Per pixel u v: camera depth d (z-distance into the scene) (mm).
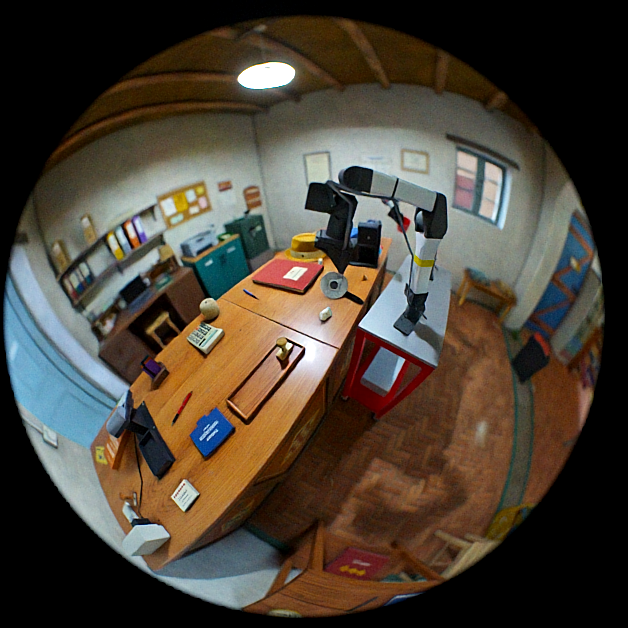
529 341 696
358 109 981
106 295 1069
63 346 388
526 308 938
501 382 893
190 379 464
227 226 2196
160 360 525
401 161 1282
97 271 889
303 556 275
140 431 289
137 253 1303
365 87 655
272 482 515
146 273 1415
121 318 1115
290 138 1675
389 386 945
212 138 1314
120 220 847
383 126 1043
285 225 2948
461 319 1590
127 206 944
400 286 751
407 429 953
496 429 620
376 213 1984
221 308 711
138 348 1203
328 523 541
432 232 323
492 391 884
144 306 1182
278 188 2449
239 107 1026
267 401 408
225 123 1277
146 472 211
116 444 221
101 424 673
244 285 822
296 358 480
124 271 1219
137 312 1126
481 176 810
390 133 1078
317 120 1313
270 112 1369
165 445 292
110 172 515
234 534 387
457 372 1160
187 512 159
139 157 717
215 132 1278
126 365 1082
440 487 526
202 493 215
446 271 829
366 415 1105
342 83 684
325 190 306
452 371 1183
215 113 1039
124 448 239
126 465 197
